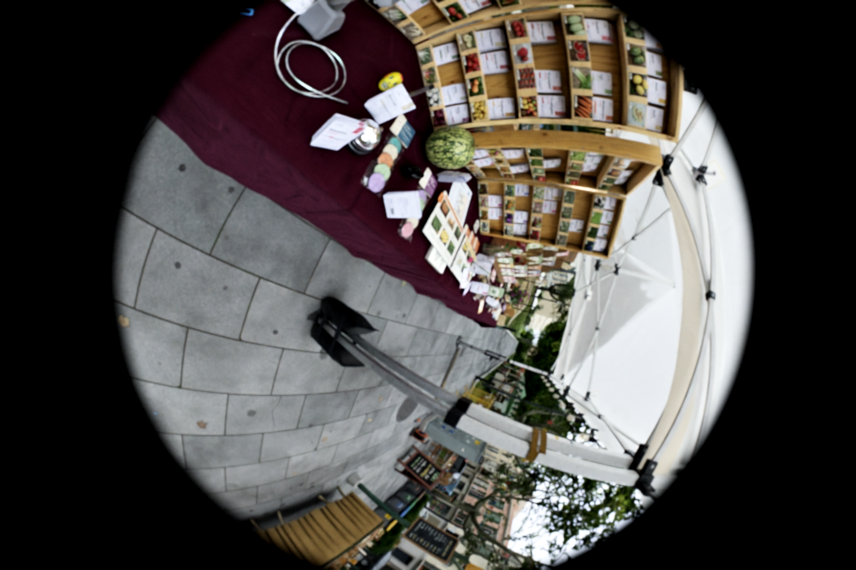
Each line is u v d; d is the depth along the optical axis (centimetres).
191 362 46.5
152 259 30.3
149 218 26.5
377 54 33.5
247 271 73.6
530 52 29.4
